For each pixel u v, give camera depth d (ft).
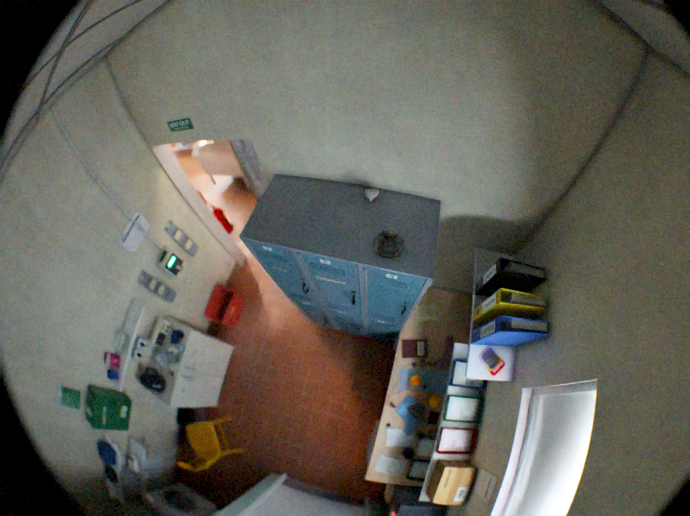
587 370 1.830
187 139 3.702
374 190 3.821
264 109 3.023
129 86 2.287
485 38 1.624
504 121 2.434
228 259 8.826
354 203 3.911
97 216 2.906
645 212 1.325
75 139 1.672
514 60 1.717
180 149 14.840
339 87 2.594
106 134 2.508
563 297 2.733
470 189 3.596
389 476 4.385
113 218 3.416
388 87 2.484
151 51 1.770
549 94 1.872
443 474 3.098
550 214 3.419
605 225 2.023
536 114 2.171
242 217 11.151
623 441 0.825
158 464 3.754
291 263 4.024
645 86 0.869
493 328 3.075
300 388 7.570
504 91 2.095
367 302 4.866
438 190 3.809
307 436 6.712
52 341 1.438
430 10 1.518
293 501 4.306
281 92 2.741
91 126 1.986
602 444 1.070
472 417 4.045
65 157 1.557
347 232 3.633
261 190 6.270
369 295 4.473
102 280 3.248
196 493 4.561
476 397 4.166
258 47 2.105
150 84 2.391
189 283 6.720
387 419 5.182
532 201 3.375
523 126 2.387
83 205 2.425
